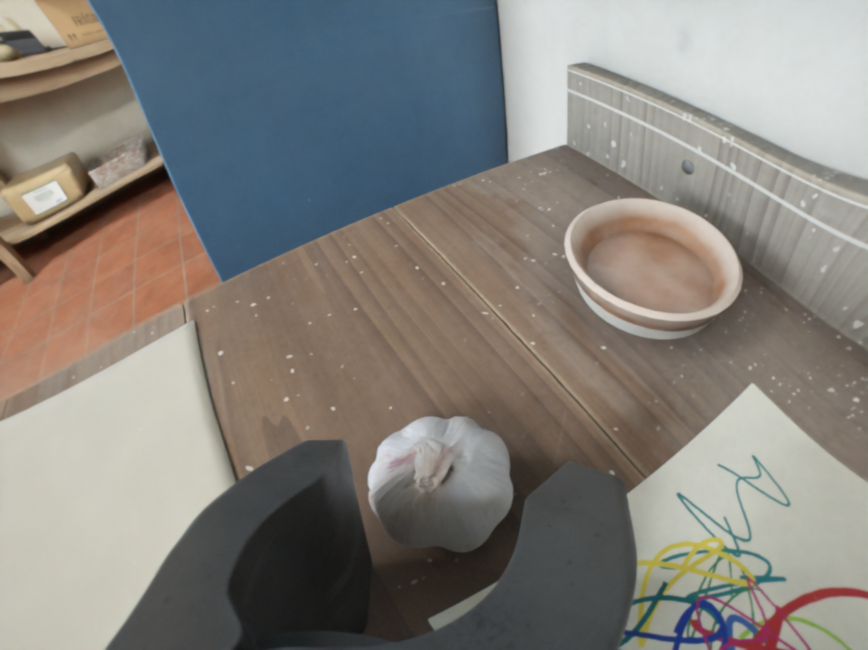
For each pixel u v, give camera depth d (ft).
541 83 1.233
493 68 1.334
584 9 0.926
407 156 1.404
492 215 0.978
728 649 0.383
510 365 0.707
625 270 0.783
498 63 1.329
